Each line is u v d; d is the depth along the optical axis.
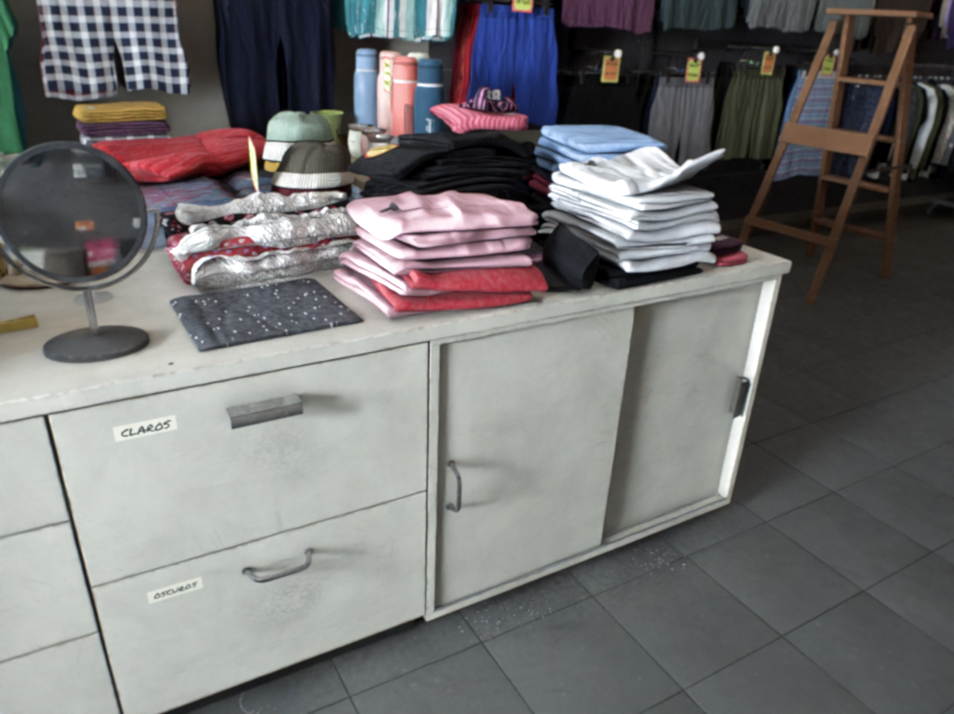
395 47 3.049
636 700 1.423
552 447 1.495
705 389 1.719
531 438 1.454
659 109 3.519
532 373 1.386
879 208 5.273
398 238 1.261
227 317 1.195
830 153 3.973
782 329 3.236
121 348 1.063
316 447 1.199
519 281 1.298
